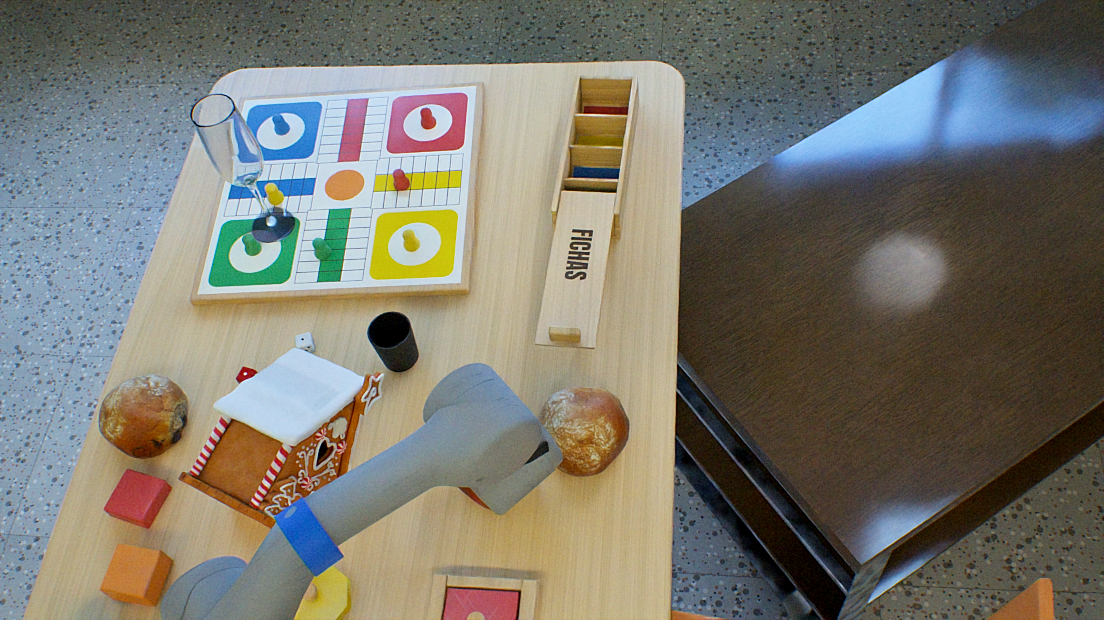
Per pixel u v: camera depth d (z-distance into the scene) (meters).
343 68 1.548
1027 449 1.380
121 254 2.345
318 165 1.430
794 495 1.408
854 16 2.479
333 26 2.682
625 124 1.385
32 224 2.428
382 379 1.138
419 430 0.743
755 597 1.759
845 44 2.433
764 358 1.501
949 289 1.528
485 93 1.485
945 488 1.365
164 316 1.334
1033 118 1.683
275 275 1.334
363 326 1.289
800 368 1.486
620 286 1.276
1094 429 1.677
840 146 1.698
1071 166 1.622
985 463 1.376
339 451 1.133
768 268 1.585
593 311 1.205
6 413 2.146
